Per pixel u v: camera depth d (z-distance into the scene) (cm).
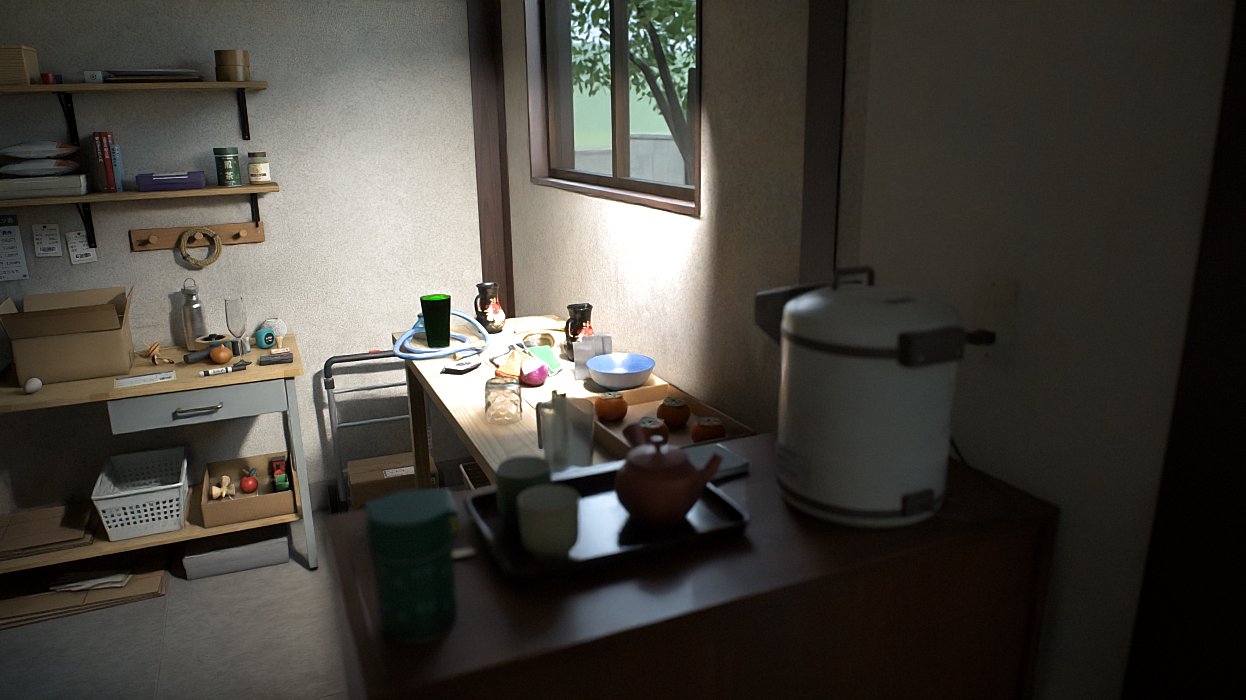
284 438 316.8
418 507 79.5
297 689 224.1
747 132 165.7
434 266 324.4
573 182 264.3
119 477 296.3
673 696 87.2
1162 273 92.4
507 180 318.1
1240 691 88.2
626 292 229.7
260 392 262.2
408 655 77.5
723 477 114.8
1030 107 105.5
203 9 272.9
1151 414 95.6
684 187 203.5
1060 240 104.0
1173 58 88.2
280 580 278.3
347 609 84.9
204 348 277.4
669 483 97.3
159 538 265.3
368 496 292.6
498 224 330.2
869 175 134.9
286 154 293.8
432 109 310.2
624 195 221.6
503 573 89.7
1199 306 87.9
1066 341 105.0
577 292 264.7
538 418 159.8
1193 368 89.3
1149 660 97.9
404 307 323.5
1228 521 87.6
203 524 274.5
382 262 316.1
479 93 315.2
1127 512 99.9
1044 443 109.9
